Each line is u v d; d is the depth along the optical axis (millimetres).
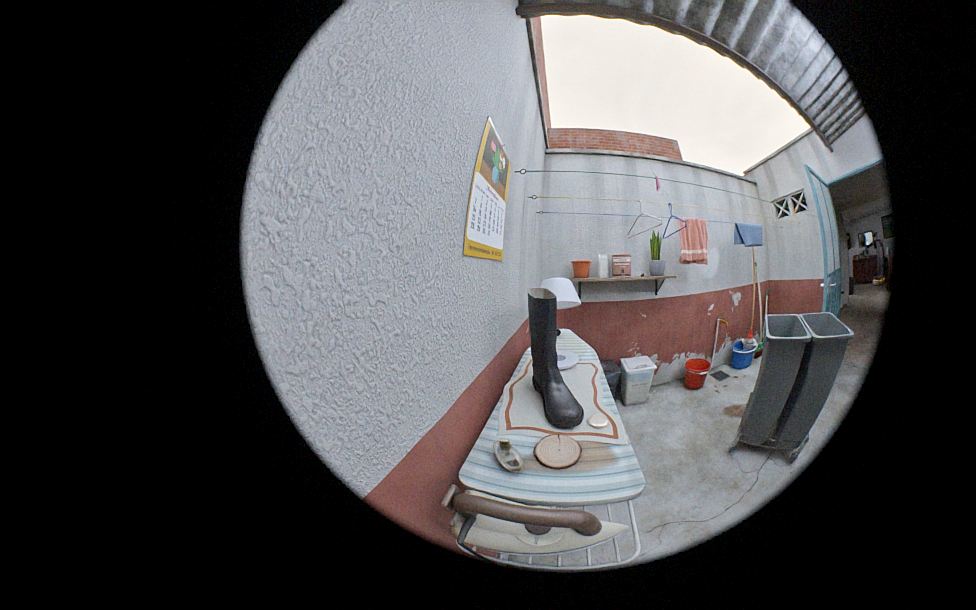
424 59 138
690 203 1697
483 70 327
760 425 291
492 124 452
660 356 1467
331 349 58
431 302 249
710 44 376
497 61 385
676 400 1087
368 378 91
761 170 1609
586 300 1558
